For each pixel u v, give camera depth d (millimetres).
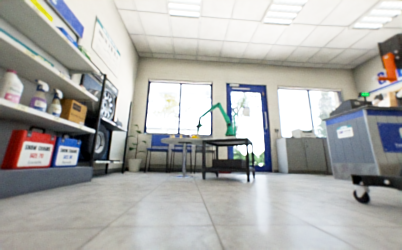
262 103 4499
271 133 4264
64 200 862
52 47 1539
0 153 1264
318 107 4586
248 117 4402
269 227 528
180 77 4413
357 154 2180
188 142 2458
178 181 1820
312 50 4109
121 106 3419
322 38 3727
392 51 923
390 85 4005
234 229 506
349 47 3997
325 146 3823
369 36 3694
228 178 2301
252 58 4447
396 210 811
